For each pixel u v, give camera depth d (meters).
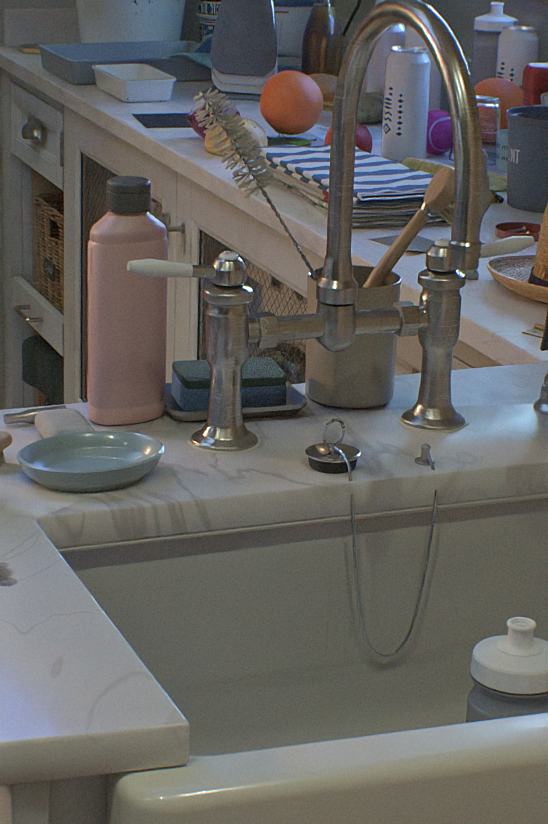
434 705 1.752
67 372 3.761
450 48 1.491
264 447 1.730
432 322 1.766
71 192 3.631
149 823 1.211
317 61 3.508
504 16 3.256
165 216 3.049
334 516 1.655
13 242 4.078
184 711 1.662
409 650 1.728
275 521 1.636
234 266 1.680
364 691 1.722
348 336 1.735
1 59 3.923
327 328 1.729
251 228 2.800
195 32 4.140
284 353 2.749
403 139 2.946
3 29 4.015
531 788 1.287
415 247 2.453
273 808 1.230
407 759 1.261
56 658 1.314
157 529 1.598
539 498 1.737
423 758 1.264
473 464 1.705
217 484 1.638
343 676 1.710
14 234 4.074
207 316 1.697
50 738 1.209
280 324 1.716
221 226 2.913
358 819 1.252
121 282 1.729
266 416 1.809
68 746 1.213
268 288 2.784
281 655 1.683
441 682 1.750
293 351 2.886
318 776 1.240
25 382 4.058
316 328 1.728
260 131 2.985
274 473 1.668
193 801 1.212
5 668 1.298
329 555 1.675
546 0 3.224
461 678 1.757
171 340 3.171
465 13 3.549
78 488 1.604
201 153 2.996
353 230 2.537
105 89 3.488
